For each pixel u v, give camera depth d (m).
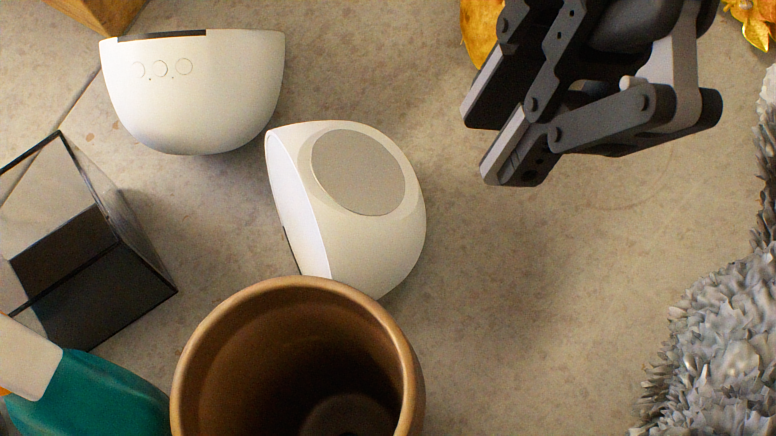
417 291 0.757
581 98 0.492
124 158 0.831
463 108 0.538
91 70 0.857
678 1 0.430
